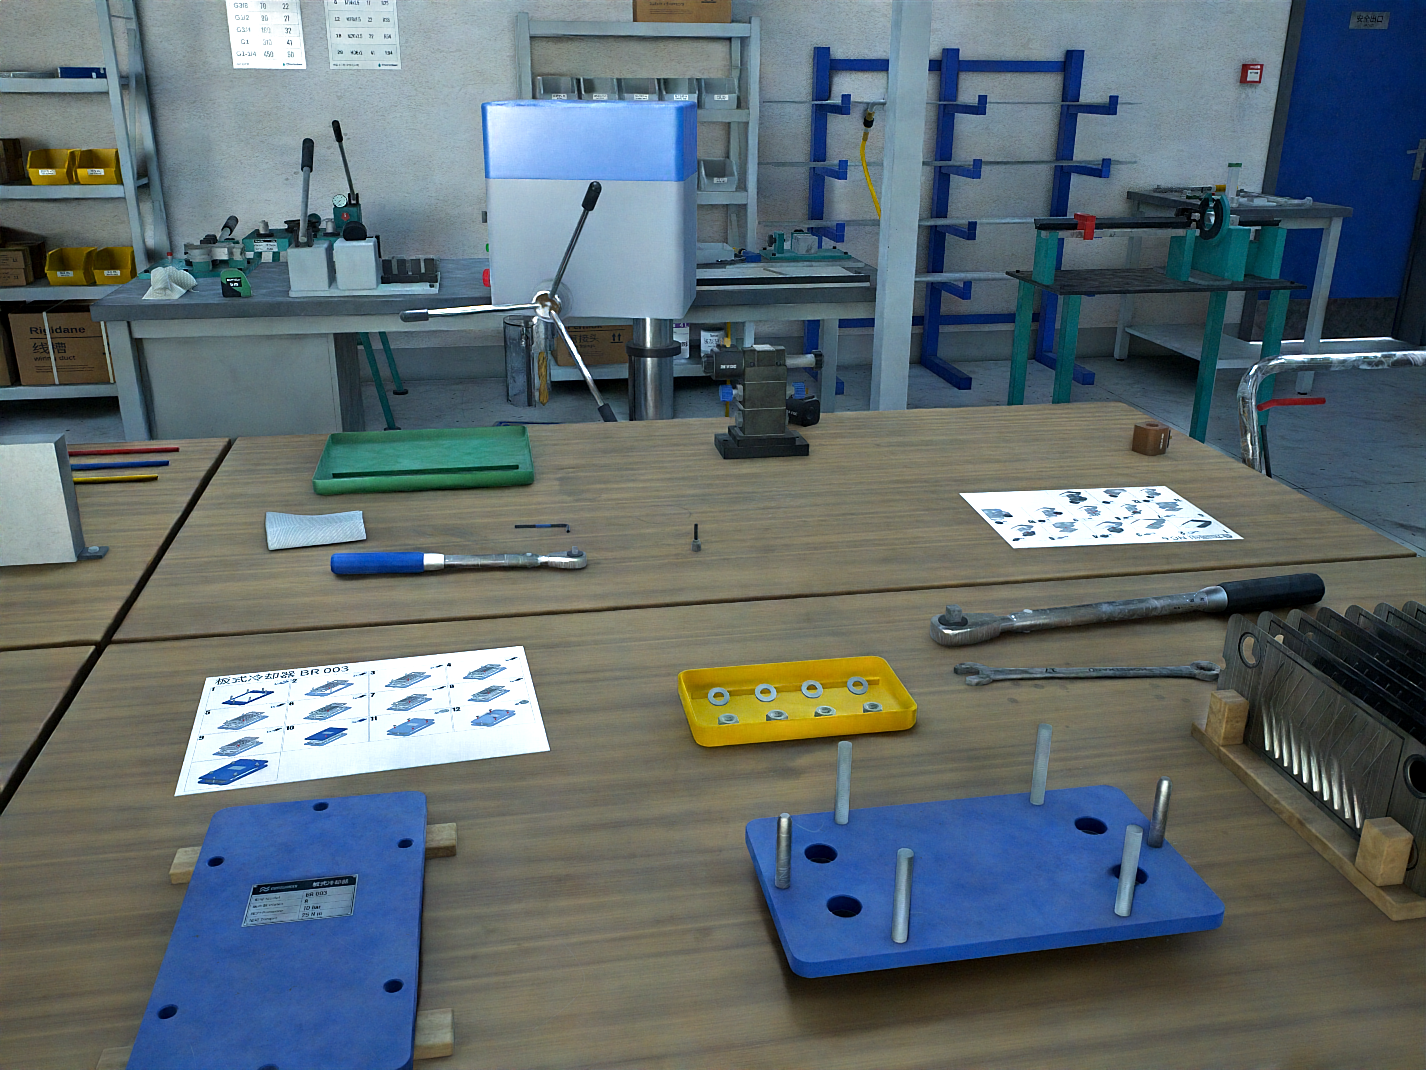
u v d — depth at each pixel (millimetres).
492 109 2524
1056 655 1233
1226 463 1846
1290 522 1604
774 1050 733
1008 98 5917
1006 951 771
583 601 1350
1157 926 786
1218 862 911
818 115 5688
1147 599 1302
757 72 5215
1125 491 1717
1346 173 6580
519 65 5342
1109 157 6108
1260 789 988
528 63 5043
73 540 1443
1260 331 6814
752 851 857
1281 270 6710
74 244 5410
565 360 5567
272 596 1356
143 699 1134
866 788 1001
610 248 2601
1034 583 1406
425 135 5510
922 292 6179
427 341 5828
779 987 783
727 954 812
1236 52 6038
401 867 860
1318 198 6602
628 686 1164
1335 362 1987
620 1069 718
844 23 5663
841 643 1255
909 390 5773
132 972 792
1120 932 782
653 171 2537
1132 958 811
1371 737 891
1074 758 1048
